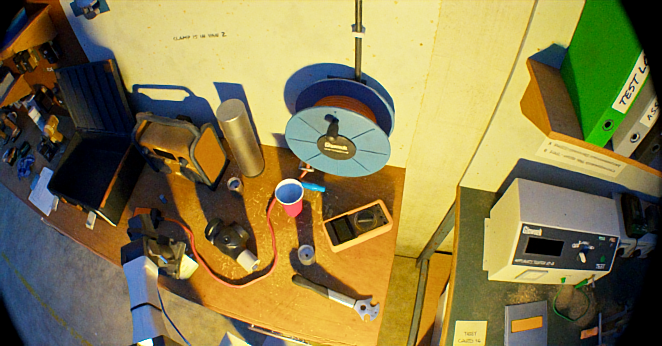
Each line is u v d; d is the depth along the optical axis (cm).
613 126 36.3
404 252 172.0
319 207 97.6
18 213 207.3
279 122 99.3
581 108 43.7
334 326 78.1
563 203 71.7
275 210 98.0
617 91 30.8
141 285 49.1
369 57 70.3
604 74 34.4
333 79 73.7
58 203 104.2
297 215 96.3
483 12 53.0
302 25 66.9
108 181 107.3
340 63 74.1
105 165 111.9
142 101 106.7
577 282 74.8
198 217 98.0
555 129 44.2
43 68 100.3
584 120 42.5
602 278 75.0
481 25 55.8
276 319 79.9
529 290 79.8
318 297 82.8
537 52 53.0
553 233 68.6
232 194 100.2
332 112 69.5
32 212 207.2
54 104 128.2
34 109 116.9
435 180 107.7
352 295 82.5
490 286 82.9
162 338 41.2
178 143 89.4
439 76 71.3
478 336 74.9
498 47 58.6
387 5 57.5
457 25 58.0
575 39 43.7
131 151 101.0
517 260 71.3
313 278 85.9
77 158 111.6
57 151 121.9
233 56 79.5
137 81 96.8
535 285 80.2
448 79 71.2
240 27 70.6
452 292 83.9
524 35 52.5
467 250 90.2
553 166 79.9
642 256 71.7
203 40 76.2
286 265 88.3
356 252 89.2
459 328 77.3
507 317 76.3
